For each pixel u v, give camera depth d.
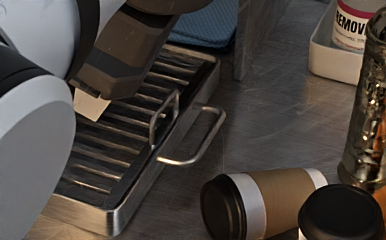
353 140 0.748
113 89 0.522
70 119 0.247
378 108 0.710
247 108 0.871
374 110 0.713
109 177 0.737
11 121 0.211
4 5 0.276
